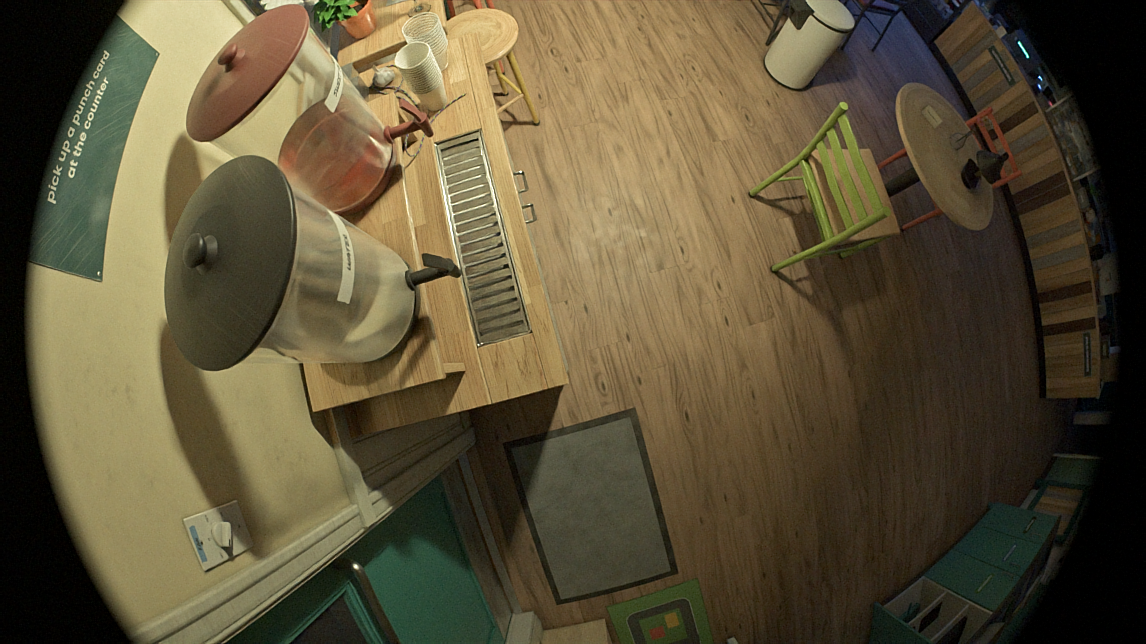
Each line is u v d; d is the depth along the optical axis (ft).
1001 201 5.942
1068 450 5.055
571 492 5.376
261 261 0.925
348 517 2.068
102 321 0.712
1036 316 5.496
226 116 0.997
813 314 5.644
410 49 2.291
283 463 1.727
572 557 5.267
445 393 2.613
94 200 0.629
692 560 5.261
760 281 5.698
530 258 2.706
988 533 4.219
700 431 5.475
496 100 6.026
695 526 5.322
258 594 1.100
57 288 0.423
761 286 5.690
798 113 6.025
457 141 2.818
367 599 2.116
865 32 6.363
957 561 4.314
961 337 5.586
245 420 1.537
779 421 5.478
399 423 2.591
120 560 0.429
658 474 5.414
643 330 5.627
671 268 5.719
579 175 5.871
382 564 2.778
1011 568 2.678
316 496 1.906
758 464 5.413
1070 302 3.902
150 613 0.429
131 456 0.735
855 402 5.492
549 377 2.624
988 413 5.400
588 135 5.945
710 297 5.674
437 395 2.612
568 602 5.191
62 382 0.416
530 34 6.188
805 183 5.272
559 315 5.652
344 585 2.140
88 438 0.509
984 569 3.410
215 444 1.273
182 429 1.089
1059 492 3.462
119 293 0.831
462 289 2.689
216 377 1.405
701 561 5.257
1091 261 2.756
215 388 1.379
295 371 2.097
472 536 4.947
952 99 6.240
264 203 0.945
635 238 5.766
